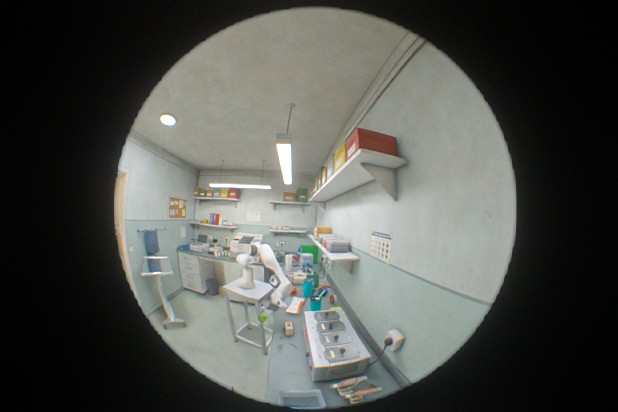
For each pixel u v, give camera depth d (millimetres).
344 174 834
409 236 550
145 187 1137
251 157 2221
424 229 468
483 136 184
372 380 316
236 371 683
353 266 1098
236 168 2762
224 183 2199
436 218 413
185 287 1925
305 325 703
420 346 297
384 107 711
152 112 564
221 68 532
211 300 1970
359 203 1090
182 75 409
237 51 432
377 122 812
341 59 573
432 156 424
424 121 433
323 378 360
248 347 1157
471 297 195
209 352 801
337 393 260
